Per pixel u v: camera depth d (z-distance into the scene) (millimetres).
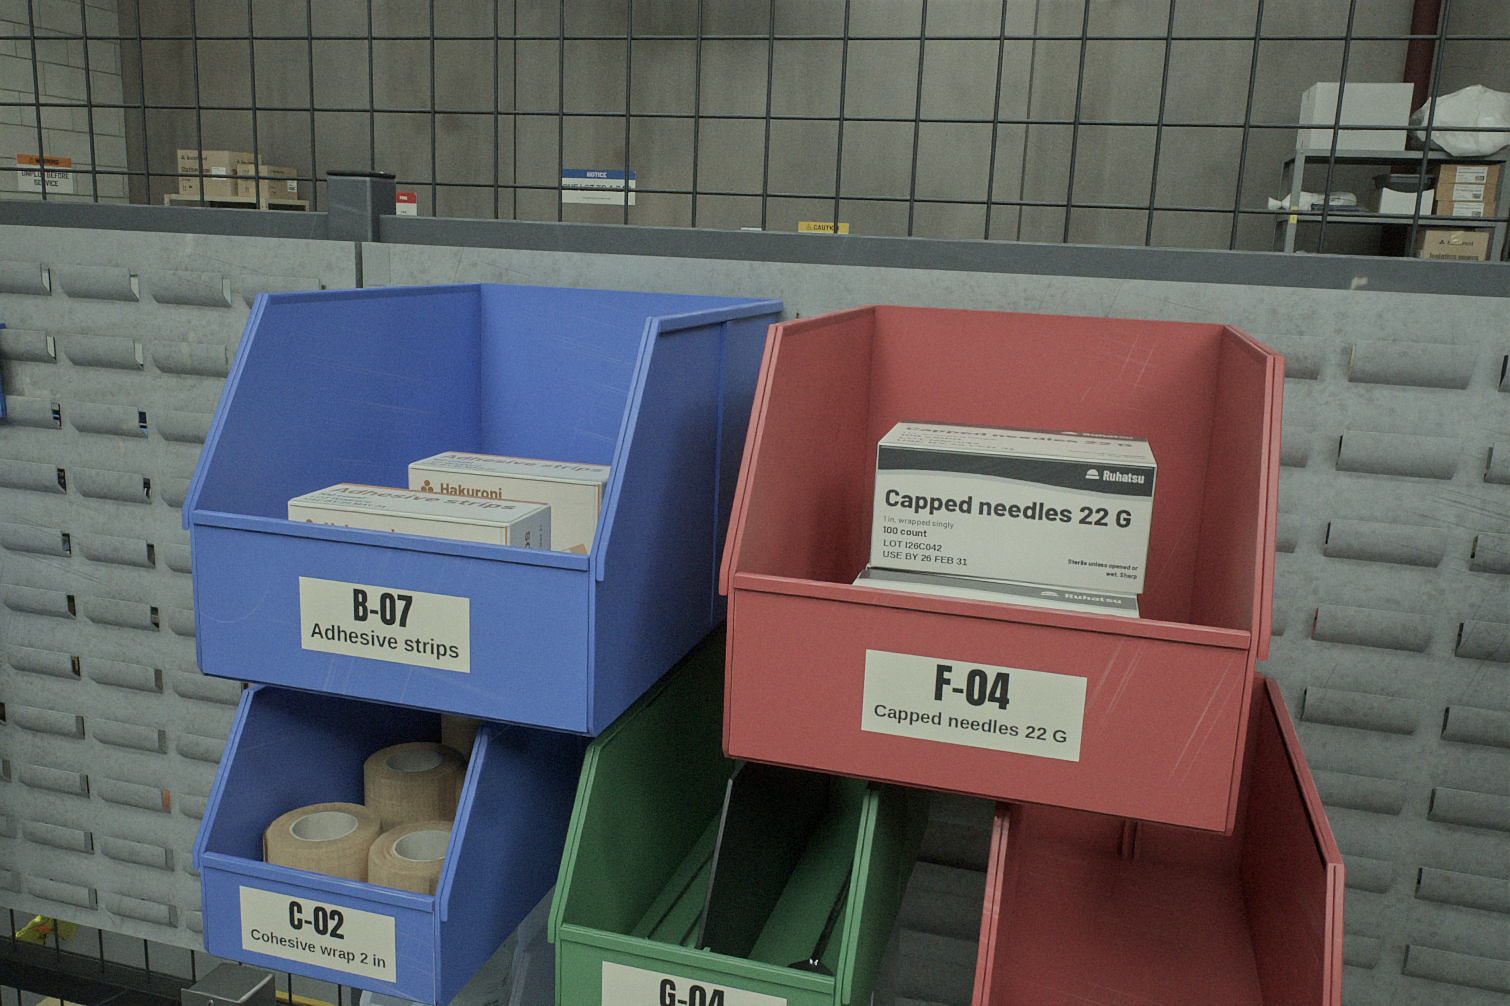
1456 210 5661
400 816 708
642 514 569
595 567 521
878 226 7189
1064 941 664
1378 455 687
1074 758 480
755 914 643
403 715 778
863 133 7113
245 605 574
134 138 8443
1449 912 731
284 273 864
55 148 7914
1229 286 699
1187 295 706
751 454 522
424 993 588
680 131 7402
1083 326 711
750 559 525
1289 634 726
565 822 712
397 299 717
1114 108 6725
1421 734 716
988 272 759
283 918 602
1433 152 5630
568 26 7468
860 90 7072
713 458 665
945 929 821
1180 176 6699
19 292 927
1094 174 6816
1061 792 484
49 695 996
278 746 659
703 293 784
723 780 800
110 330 913
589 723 536
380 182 863
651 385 564
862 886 538
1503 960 728
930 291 745
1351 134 5752
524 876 665
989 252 756
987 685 484
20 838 1034
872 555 590
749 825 612
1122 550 562
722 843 567
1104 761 477
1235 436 573
